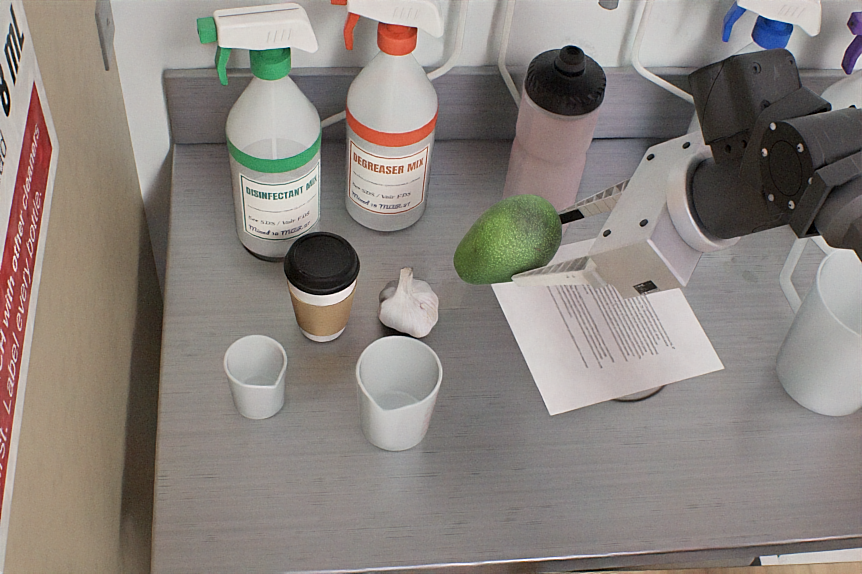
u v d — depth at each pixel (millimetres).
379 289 1091
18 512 666
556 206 1085
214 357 1030
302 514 946
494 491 973
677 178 730
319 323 1011
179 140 1176
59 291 806
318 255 977
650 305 1106
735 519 976
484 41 1124
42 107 756
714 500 985
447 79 1142
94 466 920
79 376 871
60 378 801
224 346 1038
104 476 965
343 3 938
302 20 907
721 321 1103
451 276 1108
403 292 1029
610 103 1193
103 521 950
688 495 986
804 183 618
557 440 1008
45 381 753
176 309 1058
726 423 1034
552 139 1008
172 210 1128
